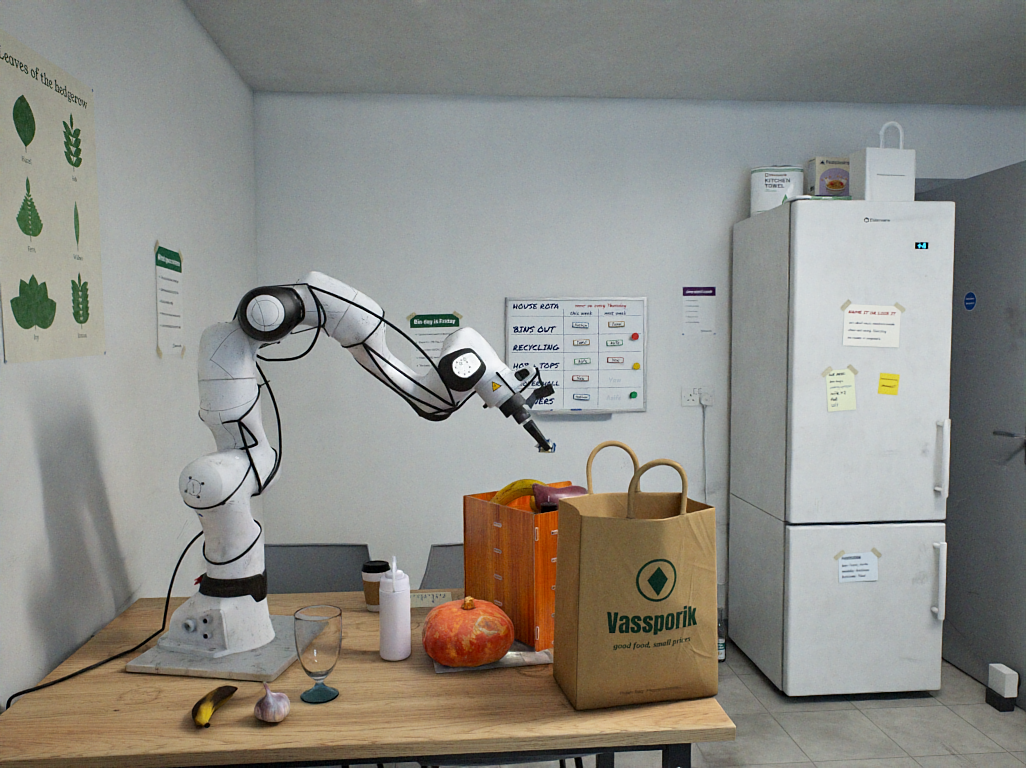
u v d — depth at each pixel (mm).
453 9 2480
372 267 3359
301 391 3368
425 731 1250
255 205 3297
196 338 2499
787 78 3154
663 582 1291
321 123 3305
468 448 3441
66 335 1640
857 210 2815
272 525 3395
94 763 1184
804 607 2894
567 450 3477
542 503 1602
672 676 1329
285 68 3007
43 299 1548
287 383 3361
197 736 1238
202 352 1522
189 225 2442
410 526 3443
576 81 3177
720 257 3477
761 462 3130
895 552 2908
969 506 3159
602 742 1245
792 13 2524
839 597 2902
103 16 1839
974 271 3114
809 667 2910
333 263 3345
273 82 3169
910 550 2913
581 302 3430
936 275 2853
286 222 3319
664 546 1282
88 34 1760
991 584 3036
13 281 1440
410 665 1504
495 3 2437
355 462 3406
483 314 3409
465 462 3444
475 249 3389
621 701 1323
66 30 1658
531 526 1554
